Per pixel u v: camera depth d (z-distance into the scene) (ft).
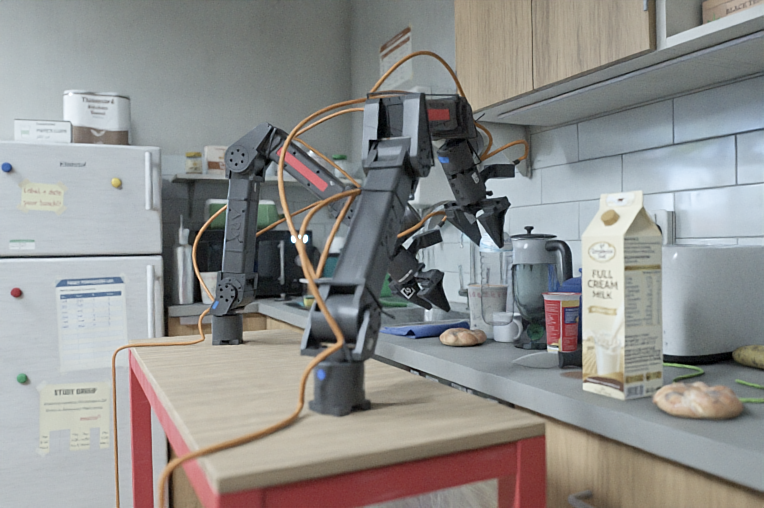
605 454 2.600
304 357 3.621
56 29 8.249
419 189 6.911
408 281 4.020
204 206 9.082
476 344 4.110
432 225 7.758
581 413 2.605
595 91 4.393
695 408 2.297
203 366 3.376
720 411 2.260
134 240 6.920
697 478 2.197
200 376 3.112
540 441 2.237
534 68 4.340
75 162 6.664
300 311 6.459
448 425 2.209
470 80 5.067
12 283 6.419
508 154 5.919
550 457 2.916
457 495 3.656
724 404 2.279
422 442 2.027
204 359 3.590
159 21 8.800
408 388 2.796
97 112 7.482
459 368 3.466
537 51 4.306
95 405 6.755
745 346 3.254
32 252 6.498
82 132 7.406
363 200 2.771
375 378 3.019
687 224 4.441
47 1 8.199
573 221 5.502
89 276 6.729
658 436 2.247
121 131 7.601
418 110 2.862
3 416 6.386
